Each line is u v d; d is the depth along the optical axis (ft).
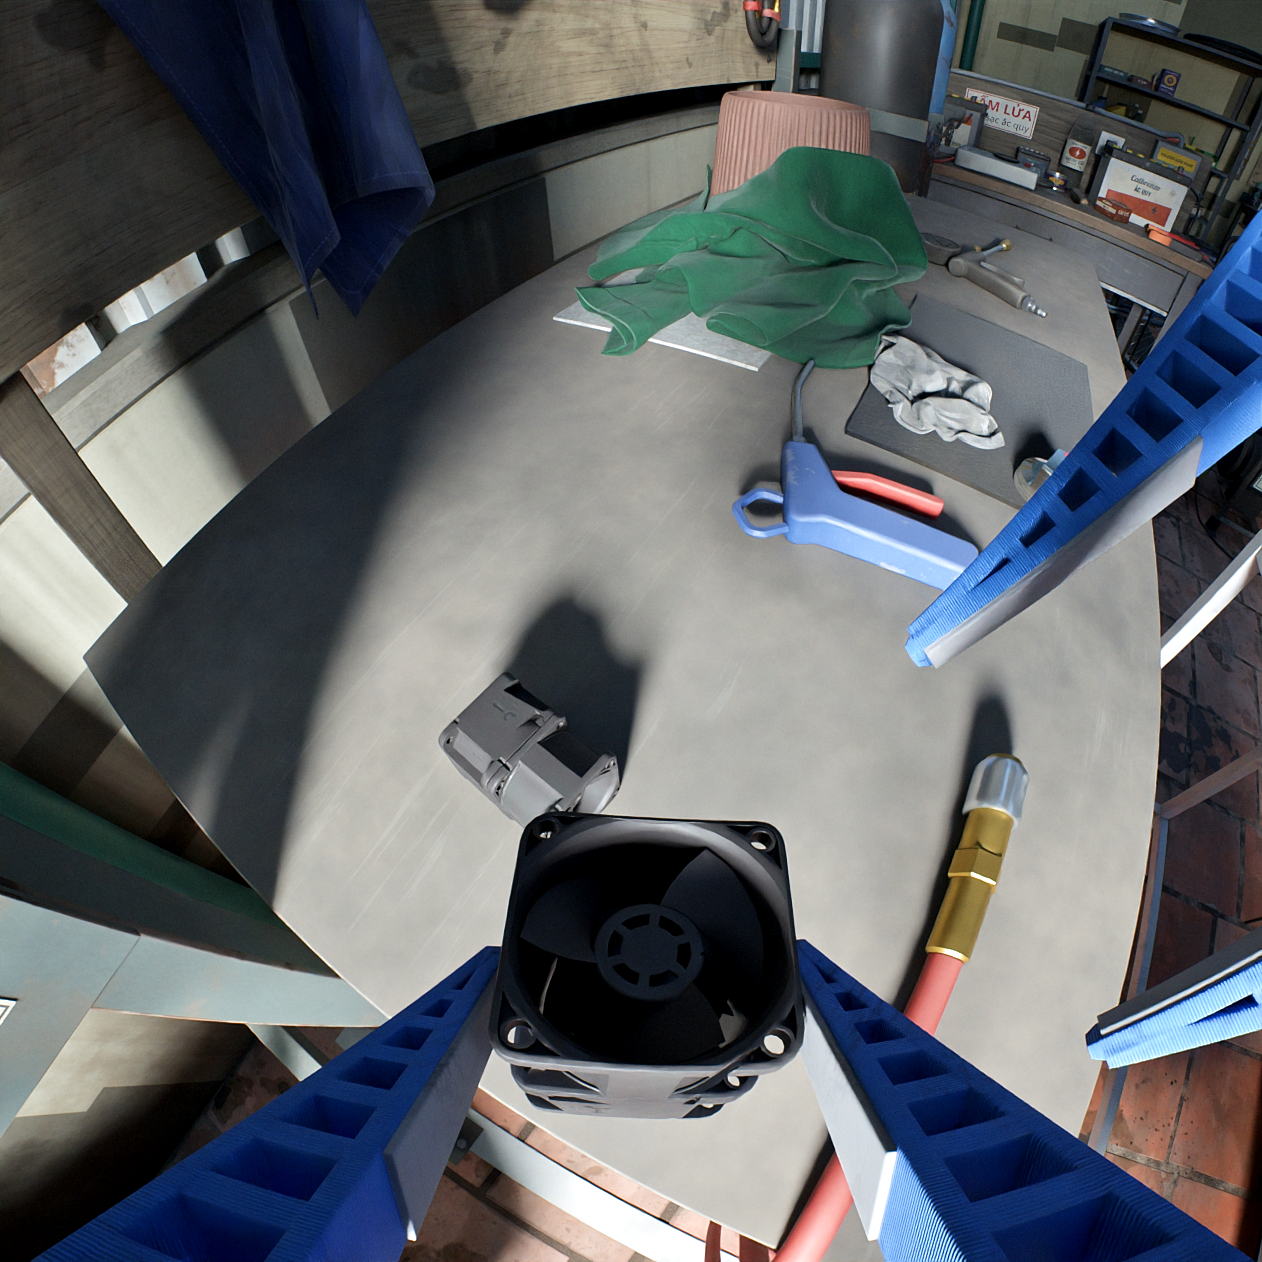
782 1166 0.508
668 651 0.935
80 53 0.470
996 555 0.243
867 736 0.836
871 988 0.631
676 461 1.187
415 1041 0.197
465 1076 0.189
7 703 1.119
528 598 1.004
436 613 0.995
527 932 0.253
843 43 2.240
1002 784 0.688
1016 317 1.672
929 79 2.290
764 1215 0.472
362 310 1.767
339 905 0.715
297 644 0.970
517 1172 2.326
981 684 0.871
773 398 1.312
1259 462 3.986
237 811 0.791
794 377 1.367
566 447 1.227
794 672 0.904
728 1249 2.037
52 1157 1.398
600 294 1.536
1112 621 0.925
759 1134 0.535
